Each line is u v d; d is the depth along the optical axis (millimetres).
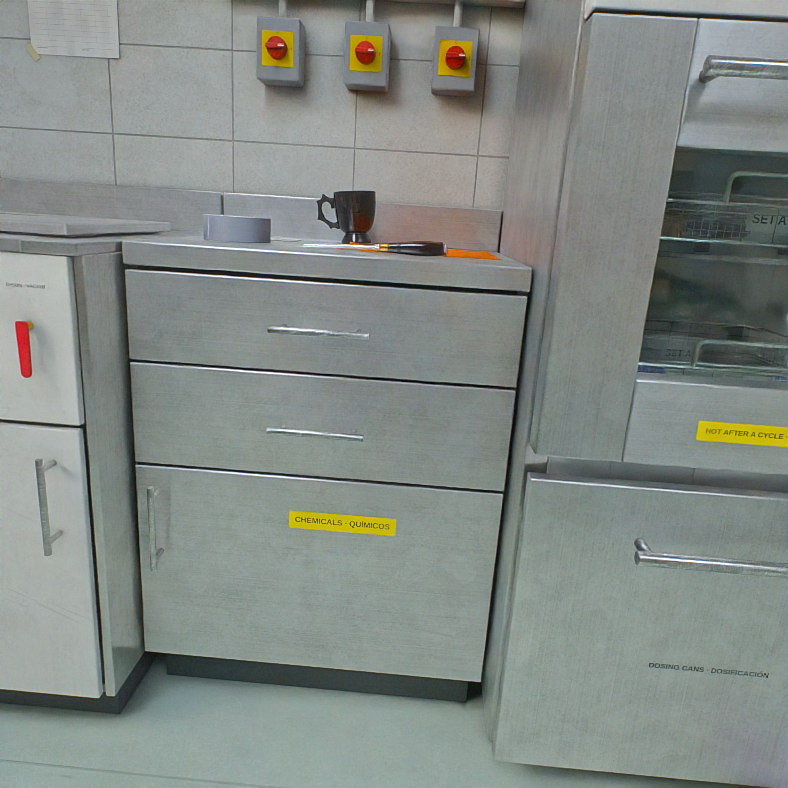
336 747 1197
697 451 924
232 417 1121
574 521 971
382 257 1035
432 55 1452
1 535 1065
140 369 1106
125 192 1558
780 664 1019
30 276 944
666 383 899
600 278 865
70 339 967
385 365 1079
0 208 1586
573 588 1003
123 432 1120
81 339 983
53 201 1574
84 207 1574
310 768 1148
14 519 1056
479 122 1485
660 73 793
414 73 1465
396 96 1480
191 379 1106
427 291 1041
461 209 1524
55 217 1227
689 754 1076
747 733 1058
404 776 1144
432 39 1443
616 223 844
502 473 1121
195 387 1109
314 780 1124
